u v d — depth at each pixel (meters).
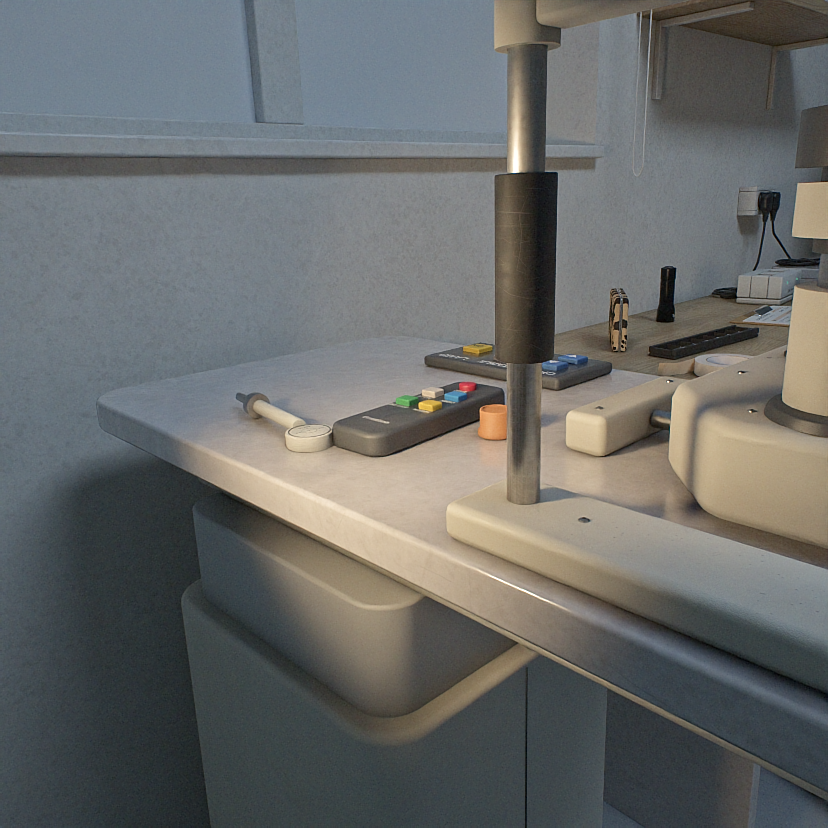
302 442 0.556
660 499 0.452
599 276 1.490
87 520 0.863
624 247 1.533
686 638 0.314
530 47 0.334
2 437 0.785
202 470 0.587
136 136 0.801
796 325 0.379
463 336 1.247
